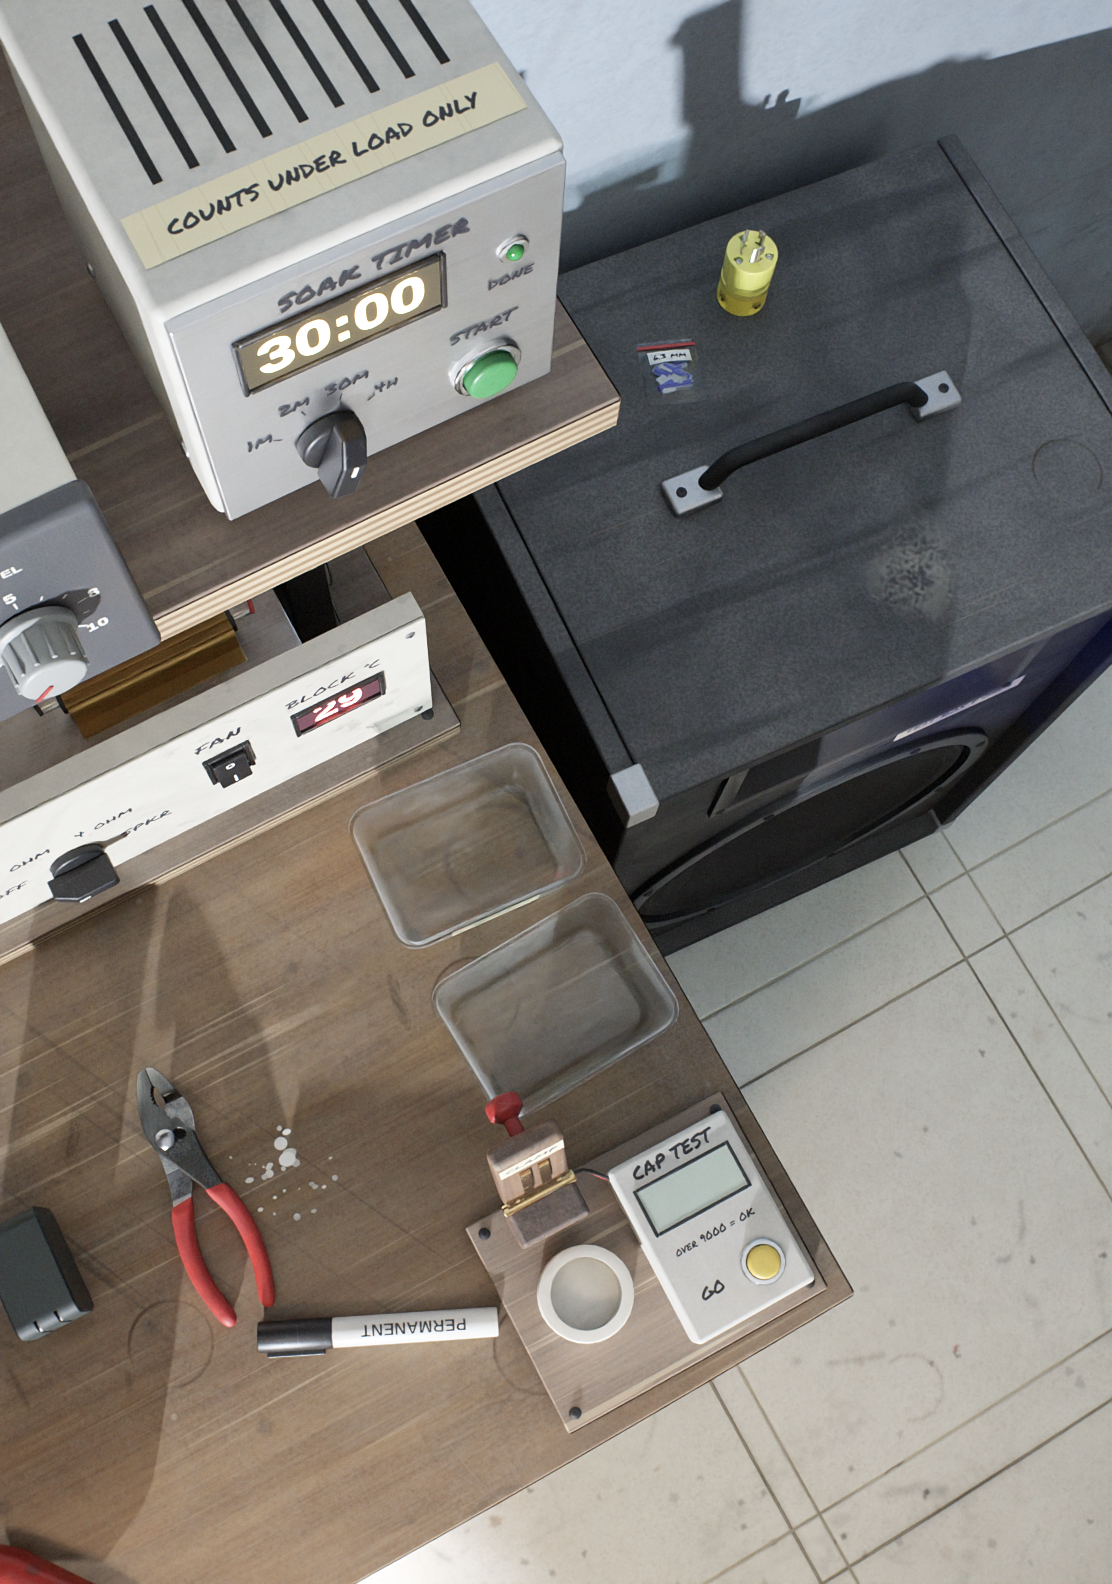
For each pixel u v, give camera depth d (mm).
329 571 962
